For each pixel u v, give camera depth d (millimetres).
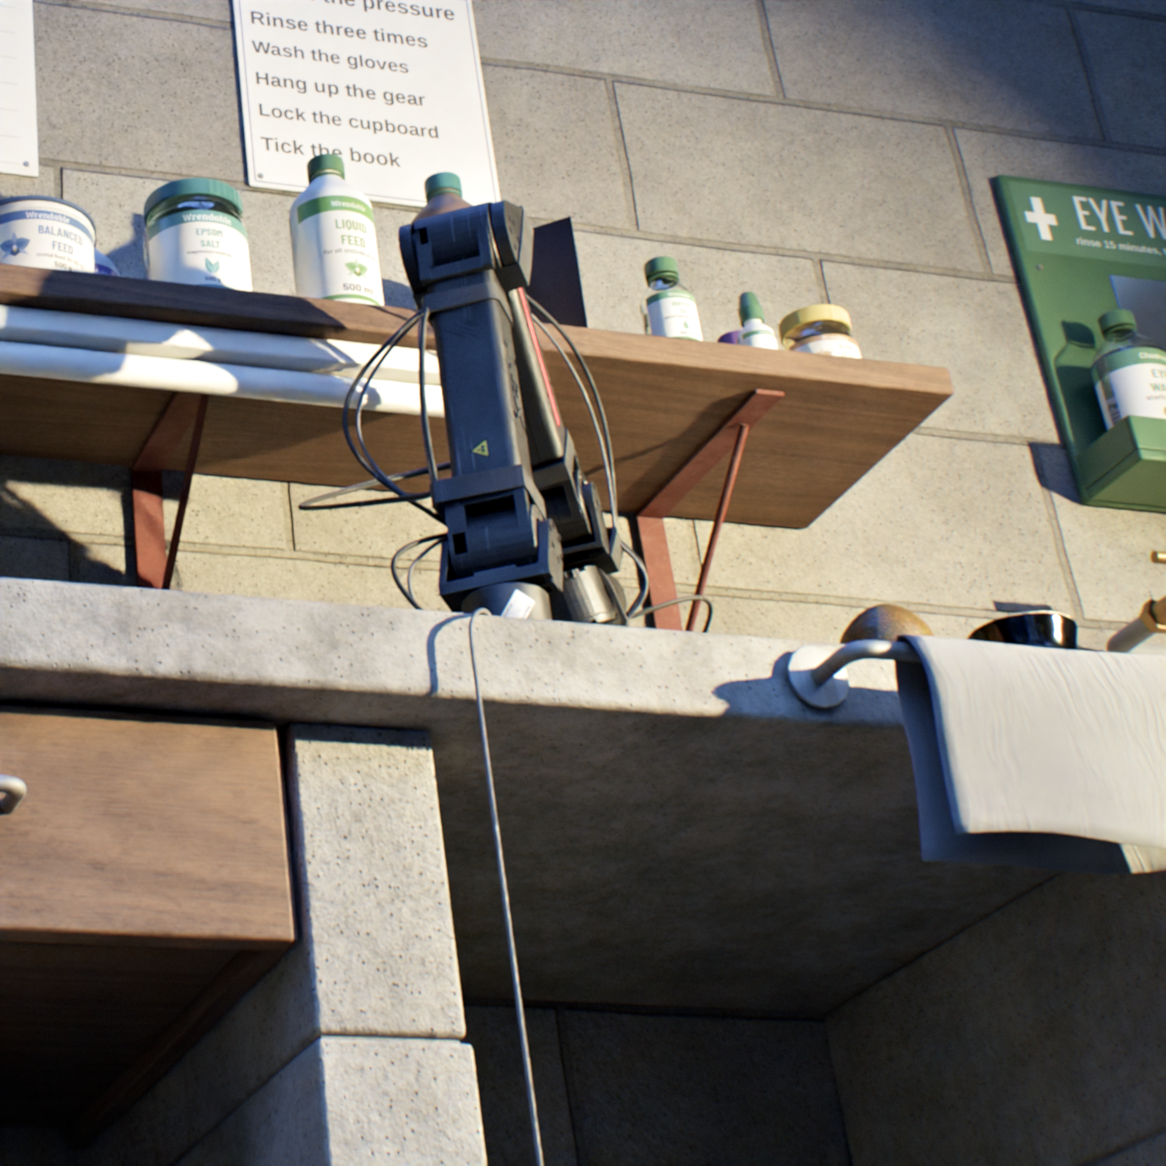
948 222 2827
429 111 2694
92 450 2335
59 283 2119
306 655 1626
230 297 2160
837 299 2724
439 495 1887
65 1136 2036
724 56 2865
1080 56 3026
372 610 1657
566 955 2101
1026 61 2997
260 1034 1651
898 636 1698
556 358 2239
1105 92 3006
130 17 2653
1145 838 1639
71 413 2276
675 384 2289
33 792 1575
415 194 2630
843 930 2080
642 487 2454
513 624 1681
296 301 2177
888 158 2853
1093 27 3059
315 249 2264
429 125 2684
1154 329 2805
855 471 2448
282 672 1615
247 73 2652
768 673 1718
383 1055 1556
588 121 2757
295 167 2605
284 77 2663
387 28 2739
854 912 2043
